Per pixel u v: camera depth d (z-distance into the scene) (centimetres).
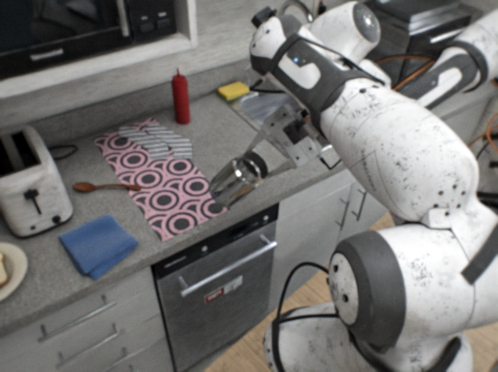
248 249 144.8
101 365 136.9
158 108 160.1
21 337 108.2
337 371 59.2
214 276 131.5
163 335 148.3
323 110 51.0
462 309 38.0
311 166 140.5
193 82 162.4
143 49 100.7
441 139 40.5
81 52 93.4
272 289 177.4
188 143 146.8
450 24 165.2
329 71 51.2
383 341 39.6
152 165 138.5
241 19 160.5
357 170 47.0
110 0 90.5
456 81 77.9
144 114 158.1
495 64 79.5
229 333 175.6
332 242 184.4
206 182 133.4
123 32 91.9
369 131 45.4
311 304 113.1
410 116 43.8
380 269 37.5
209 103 165.8
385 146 42.8
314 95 51.3
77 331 119.7
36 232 115.0
